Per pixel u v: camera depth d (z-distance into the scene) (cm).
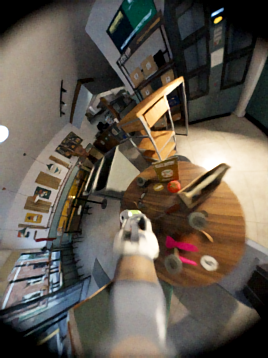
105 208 164.1
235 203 10.9
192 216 16.0
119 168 57.3
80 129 272.0
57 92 73.3
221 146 58.7
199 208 18.2
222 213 12.6
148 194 34.7
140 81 71.6
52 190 190.2
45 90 49.8
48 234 150.7
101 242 120.1
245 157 35.3
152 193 33.6
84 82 99.3
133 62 52.7
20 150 72.9
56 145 198.3
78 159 270.4
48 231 153.9
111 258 88.0
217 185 15.2
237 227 8.3
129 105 236.6
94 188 55.6
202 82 45.3
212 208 15.3
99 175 64.4
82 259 128.2
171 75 52.4
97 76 121.0
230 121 52.4
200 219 12.7
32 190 135.2
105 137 269.7
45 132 126.0
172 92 84.6
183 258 13.4
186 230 17.7
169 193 28.2
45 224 151.9
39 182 154.9
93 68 83.8
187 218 18.5
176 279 10.6
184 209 21.5
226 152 52.7
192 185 22.6
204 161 71.2
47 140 158.3
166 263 11.6
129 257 6.0
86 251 134.4
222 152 56.5
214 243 10.6
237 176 39.0
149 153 115.1
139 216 19.5
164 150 96.7
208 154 69.6
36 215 134.4
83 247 150.6
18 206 94.9
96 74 110.4
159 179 31.6
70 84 82.1
